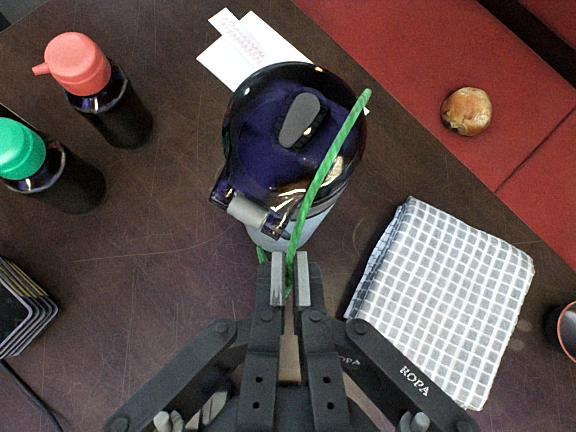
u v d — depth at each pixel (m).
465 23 0.839
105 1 0.483
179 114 0.457
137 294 0.411
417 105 0.790
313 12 0.822
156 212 0.431
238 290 0.418
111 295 0.409
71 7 0.479
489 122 0.750
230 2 0.493
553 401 0.411
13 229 0.418
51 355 0.394
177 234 0.427
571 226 0.753
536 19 0.809
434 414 0.124
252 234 0.353
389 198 0.449
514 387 0.412
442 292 0.361
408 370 0.137
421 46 0.820
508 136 0.788
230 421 0.122
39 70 0.301
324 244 0.434
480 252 0.372
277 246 0.352
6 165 0.288
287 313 0.416
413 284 0.362
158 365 0.397
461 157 0.772
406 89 0.796
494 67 0.820
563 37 0.747
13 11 1.293
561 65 0.837
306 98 0.188
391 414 0.142
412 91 0.796
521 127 0.794
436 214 0.381
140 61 0.468
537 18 0.806
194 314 0.410
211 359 0.139
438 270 0.364
